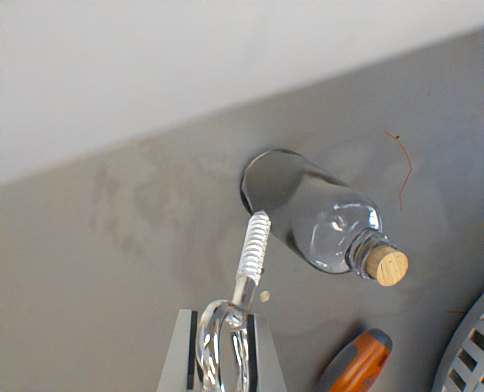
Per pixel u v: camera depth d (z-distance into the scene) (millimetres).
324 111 412
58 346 393
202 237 407
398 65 422
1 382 386
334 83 408
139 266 397
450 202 476
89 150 62
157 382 428
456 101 449
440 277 496
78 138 56
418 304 496
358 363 461
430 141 451
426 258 484
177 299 414
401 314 493
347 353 465
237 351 260
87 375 407
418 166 454
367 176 440
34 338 386
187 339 240
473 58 443
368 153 435
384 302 482
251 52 54
